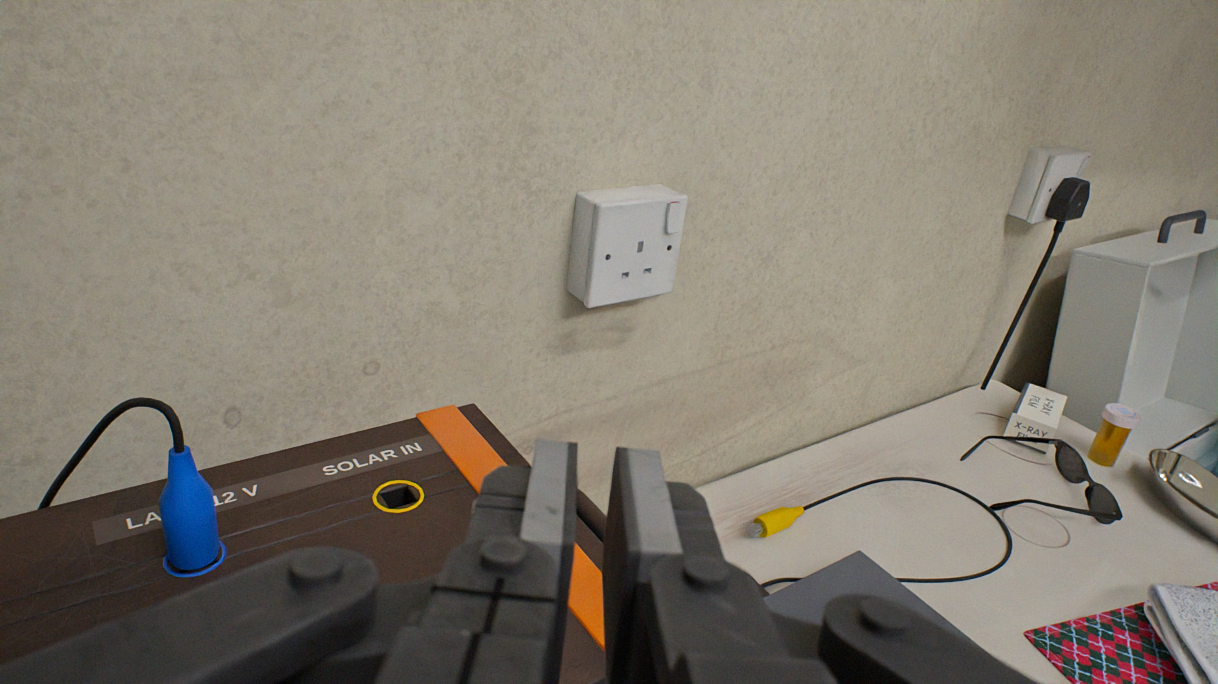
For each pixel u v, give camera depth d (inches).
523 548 3.53
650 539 3.96
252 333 20.77
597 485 31.24
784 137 28.88
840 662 3.26
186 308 19.56
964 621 28.28
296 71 18.69
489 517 4.32
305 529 15.43
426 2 19.70
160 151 17.80
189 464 13.52
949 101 33.59
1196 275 52.99
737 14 25.31
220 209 19.03
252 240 19.76
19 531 14.55
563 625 3.91
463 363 25.04
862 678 3.18
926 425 39.81
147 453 20.55
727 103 26.65
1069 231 45.20
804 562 30.01
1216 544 33.95
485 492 4.61
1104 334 42.59
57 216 17.22
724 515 31.88
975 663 3.18
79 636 2.72
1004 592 29.83
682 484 5.05
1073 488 36.41
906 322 39.29
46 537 14.50
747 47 26.11
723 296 30.70
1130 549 32.97
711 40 25.16
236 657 2.71
